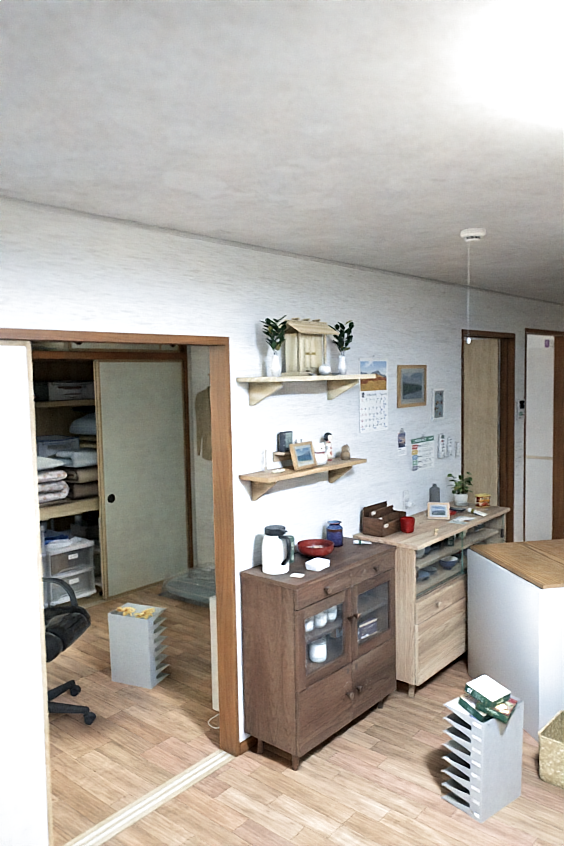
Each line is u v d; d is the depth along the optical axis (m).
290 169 2.009
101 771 3.124
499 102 1.543
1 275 2.256
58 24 1.166
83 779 3.067
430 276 4.370
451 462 4.820
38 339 2.360
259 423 3.254
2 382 2.299
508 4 1.133
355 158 1.919
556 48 1.292
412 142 1.797
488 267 4.040
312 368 3.352
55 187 2.155
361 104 1.535
